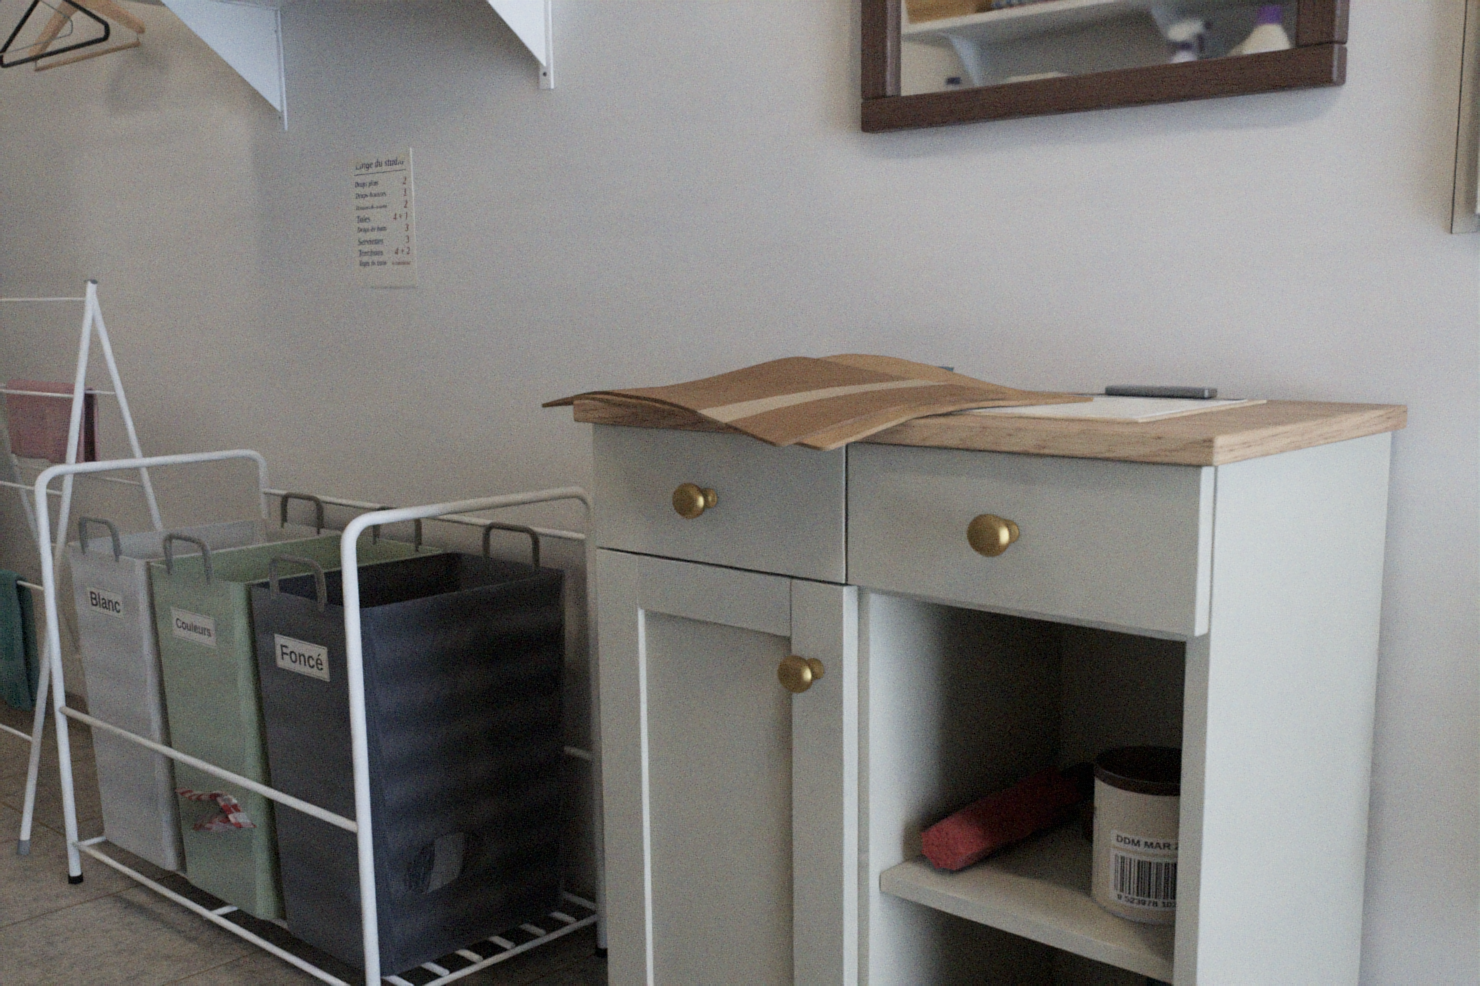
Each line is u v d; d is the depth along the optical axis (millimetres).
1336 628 1149
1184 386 1242
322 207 2190
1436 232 1163
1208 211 1285
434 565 1983
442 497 2085
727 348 1684
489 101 1905
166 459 2228
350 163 2124
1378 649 1236
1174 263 1312
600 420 1318
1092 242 1362
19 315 2951
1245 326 1276
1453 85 1141
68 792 2171
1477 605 1179
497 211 1923
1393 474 1209
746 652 1259
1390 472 1211
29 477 3022
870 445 1132
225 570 2032
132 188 2571
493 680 1780
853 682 1190
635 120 1734
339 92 2123
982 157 1428
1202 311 1300
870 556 1147
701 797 1320
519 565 1914
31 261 2881
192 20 2108
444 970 1748
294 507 2352
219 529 2287
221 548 2292
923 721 1250
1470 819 1205
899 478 1118
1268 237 1253
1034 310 1412
